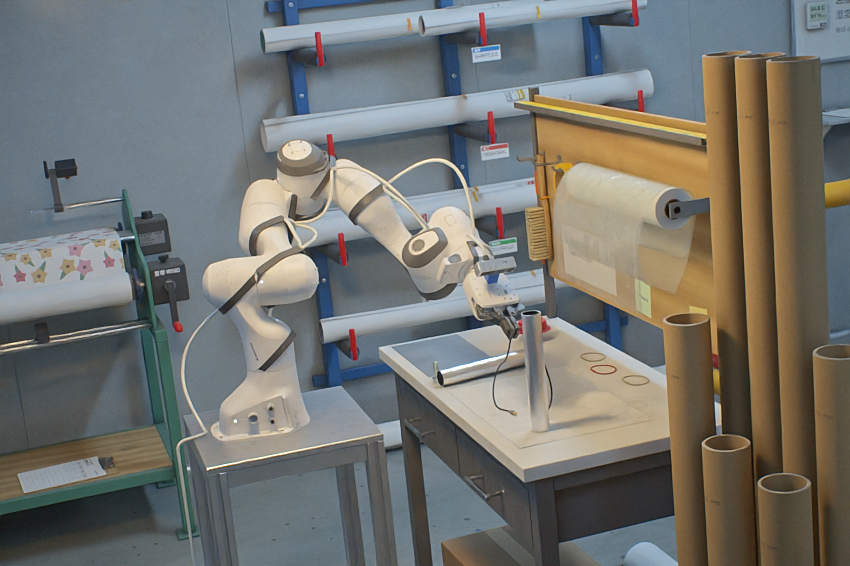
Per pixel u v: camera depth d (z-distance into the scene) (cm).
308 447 296.0
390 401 566.2
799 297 236.0
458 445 317.4
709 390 258.9
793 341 238.4
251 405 304.3
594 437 281.3
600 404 300.1
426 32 508.4
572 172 310.4
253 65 522.7
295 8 517.2
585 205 298.1
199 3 512.0
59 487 469.6
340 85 534.9
